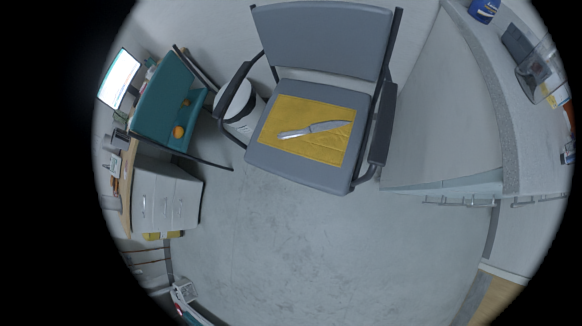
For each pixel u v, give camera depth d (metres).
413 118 0.506
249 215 0.906
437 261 0.718
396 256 0.776
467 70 0.204
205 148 1.083
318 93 0.609
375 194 0.923
